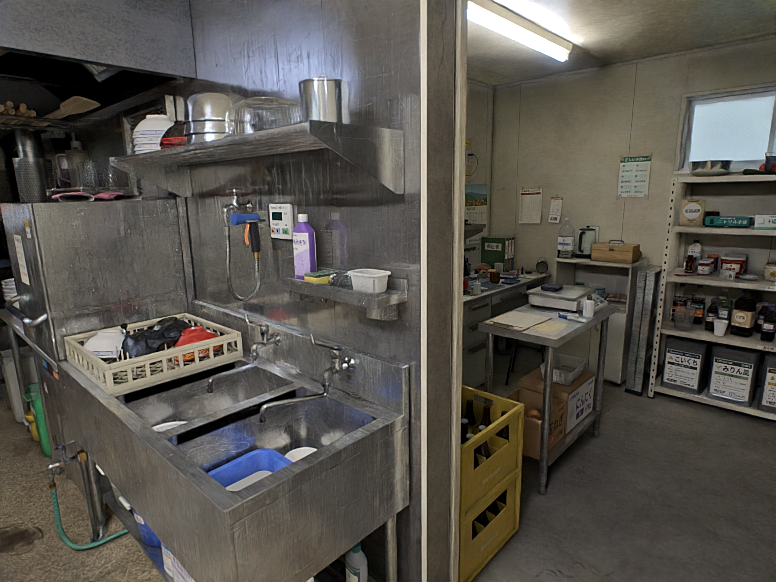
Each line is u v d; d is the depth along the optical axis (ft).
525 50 10.220
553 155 12.840
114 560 6.244
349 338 5.054
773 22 8.756
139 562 6.202
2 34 4.845
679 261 11.158
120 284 6.644
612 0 7.583
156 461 4.004
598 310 8.265
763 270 10.154
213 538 3.439
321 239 5.100
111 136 8.860
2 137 14.838
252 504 3.360
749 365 9.441
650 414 9.968
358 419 4.689
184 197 7.142
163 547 5.228
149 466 4.205
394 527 4.806
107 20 5.502
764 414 9.331
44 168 10.733
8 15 4.860
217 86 6.024
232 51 5.663
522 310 8.365
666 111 10.884
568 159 12.584
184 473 3.648
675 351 10.323
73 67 9.601
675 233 11.168
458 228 4.391
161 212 6.924
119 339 6.092
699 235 10.846
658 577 5.805
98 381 5.337
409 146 4.068
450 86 4.078
